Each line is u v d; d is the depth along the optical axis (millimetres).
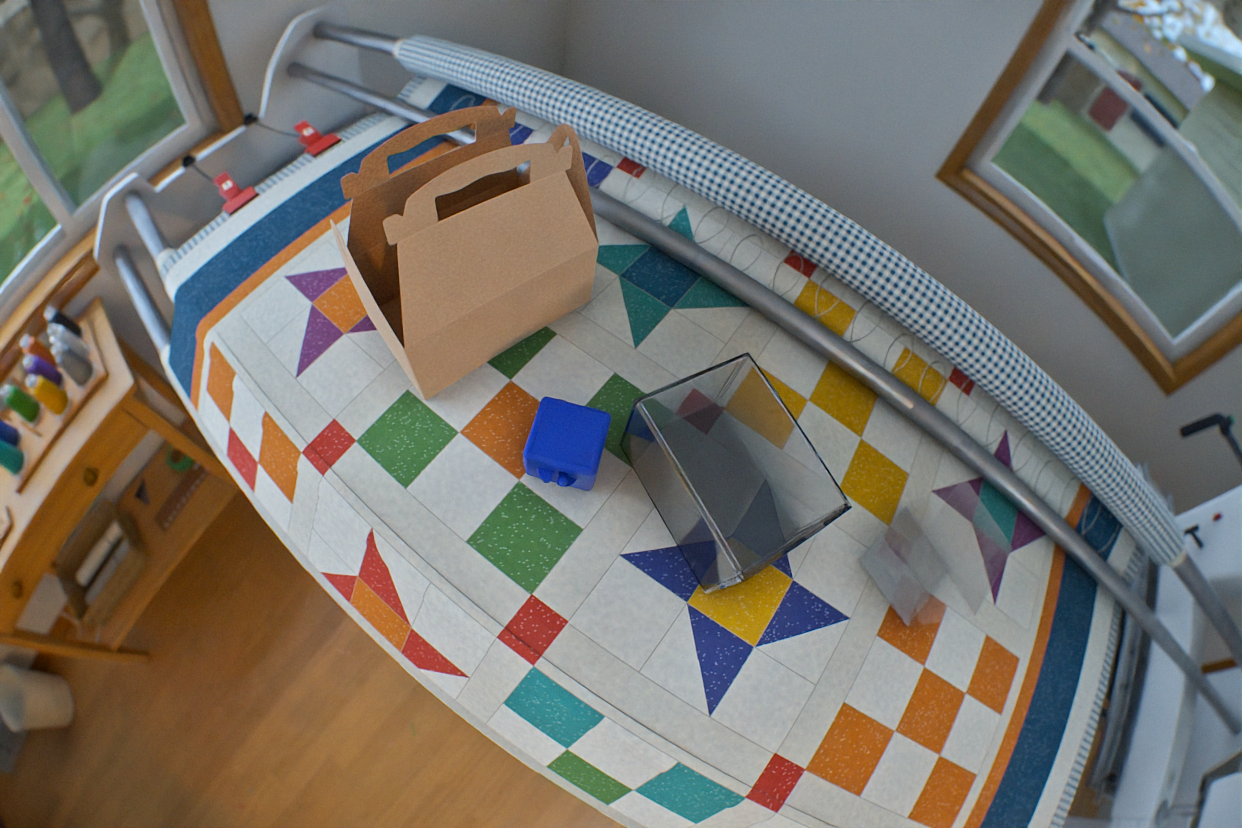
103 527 956
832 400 561
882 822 335
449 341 448
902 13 956
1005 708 397
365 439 461
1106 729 504
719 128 1663
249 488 503
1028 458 537
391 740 1061
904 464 534
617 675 394
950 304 504
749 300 588
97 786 654
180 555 999
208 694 982
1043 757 363
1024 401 488
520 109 663
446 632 419
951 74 1004
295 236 576
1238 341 716
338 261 562
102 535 914
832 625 435
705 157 565
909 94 1140
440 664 434
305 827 864
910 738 381
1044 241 1122
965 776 358
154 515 1025
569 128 424
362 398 481
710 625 425
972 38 879
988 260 1350
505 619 404
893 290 524
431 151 689
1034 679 415
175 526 1029
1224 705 337
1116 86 685
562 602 419
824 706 395
